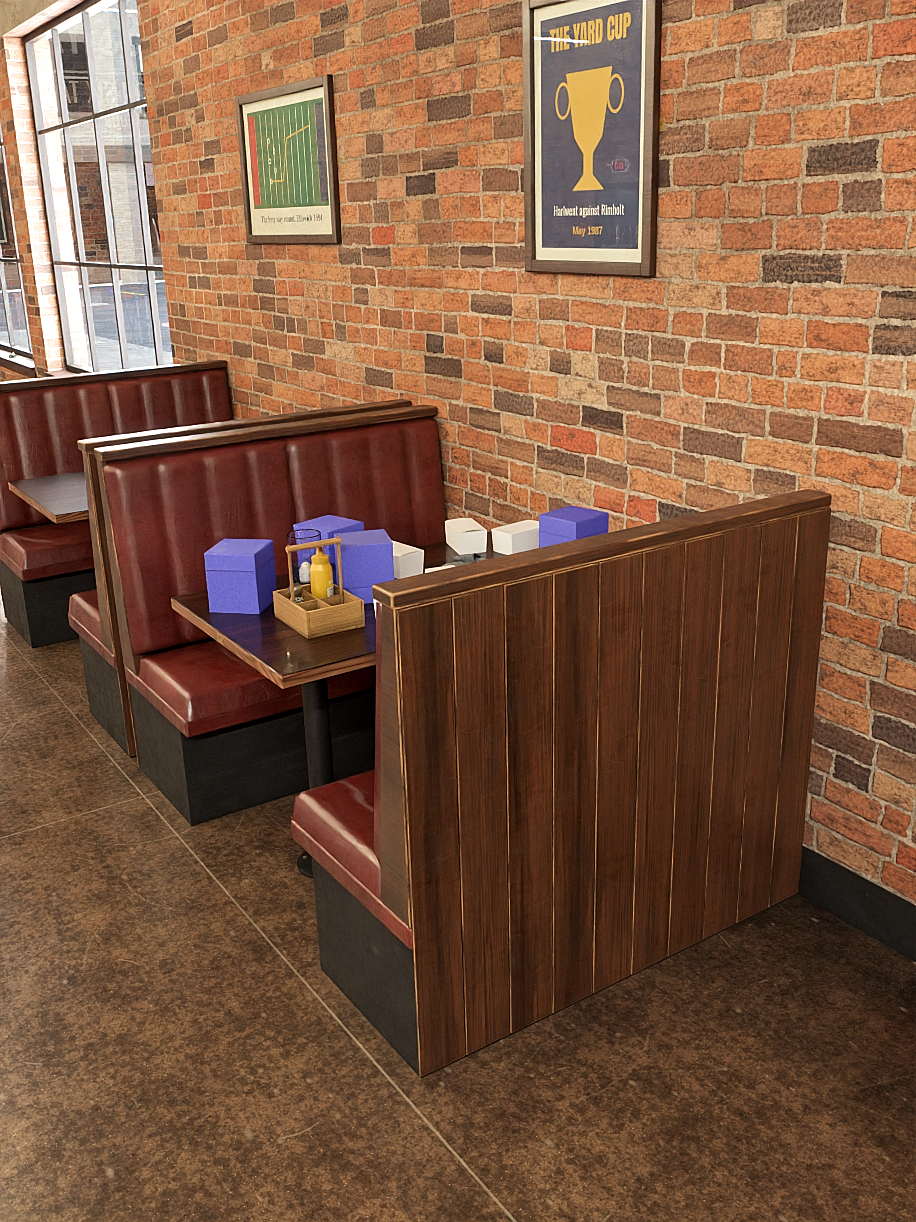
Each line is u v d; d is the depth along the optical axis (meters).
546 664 2.307
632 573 2.374
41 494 4.426
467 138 3.576
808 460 2.723
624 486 3.300
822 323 2.606
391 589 2.084
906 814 2.695
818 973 2.731
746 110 2.656
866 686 2.718
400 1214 2.100
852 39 2.386
